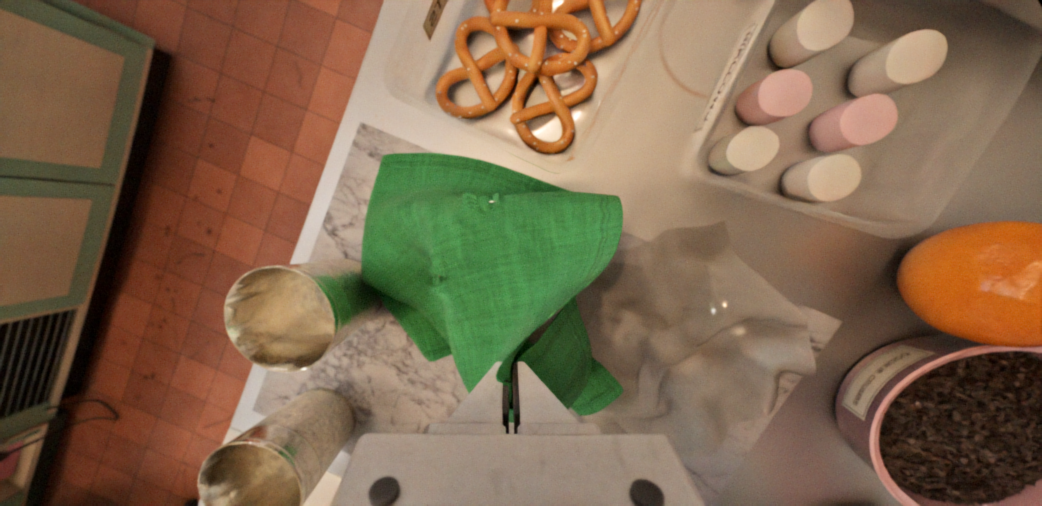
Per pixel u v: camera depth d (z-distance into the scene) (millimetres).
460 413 115
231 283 1337
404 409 330
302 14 1158
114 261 1356
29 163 983
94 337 1426
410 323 304
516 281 207
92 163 1098
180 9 1199
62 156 1032
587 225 188
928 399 252
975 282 212
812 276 275
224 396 1417
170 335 1400
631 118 272
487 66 265
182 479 1498
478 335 216
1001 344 220
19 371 1221
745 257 278
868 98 226
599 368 261
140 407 1466
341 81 1177
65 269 1163
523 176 286
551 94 260
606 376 260
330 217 309
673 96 266
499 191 281
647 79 267
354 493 74
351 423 325
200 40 1207
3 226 992
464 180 285
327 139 1212
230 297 232
